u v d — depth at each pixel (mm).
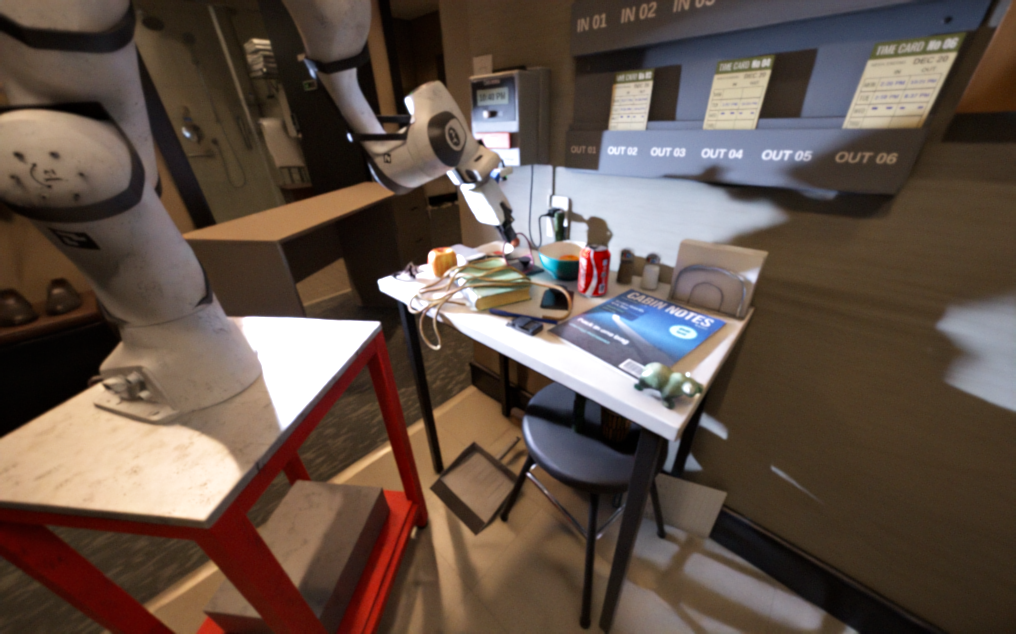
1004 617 648
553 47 806
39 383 1395
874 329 616
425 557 1001
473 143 694
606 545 1019
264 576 455
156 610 903
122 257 414
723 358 570
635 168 754
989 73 429
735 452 888
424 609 893
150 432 482
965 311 537
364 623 752
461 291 816
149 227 418
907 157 496
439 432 1409
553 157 916
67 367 1438
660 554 995
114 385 490
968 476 607
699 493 961
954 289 535
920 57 462
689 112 675
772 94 587
